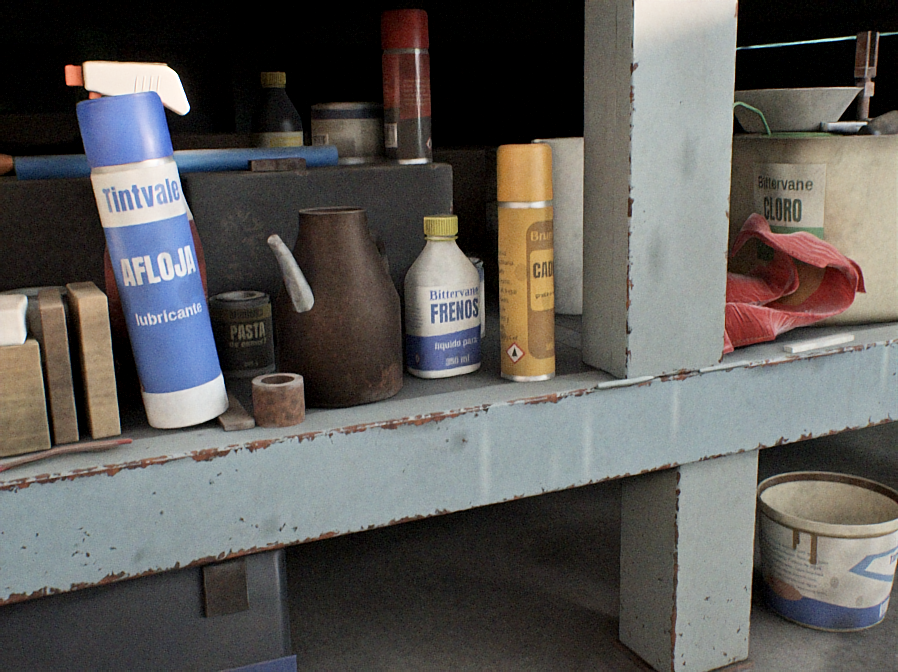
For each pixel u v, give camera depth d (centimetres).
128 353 87.3
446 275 92.4
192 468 75.4
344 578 130.8
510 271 90.7
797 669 107.4
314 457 79.5
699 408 95.6
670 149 88.0
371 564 134.7
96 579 74.0
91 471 72.3
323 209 89.6
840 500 125.3
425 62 113.8
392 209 111.0
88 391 77.8
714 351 94.8
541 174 88.8
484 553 137.2
